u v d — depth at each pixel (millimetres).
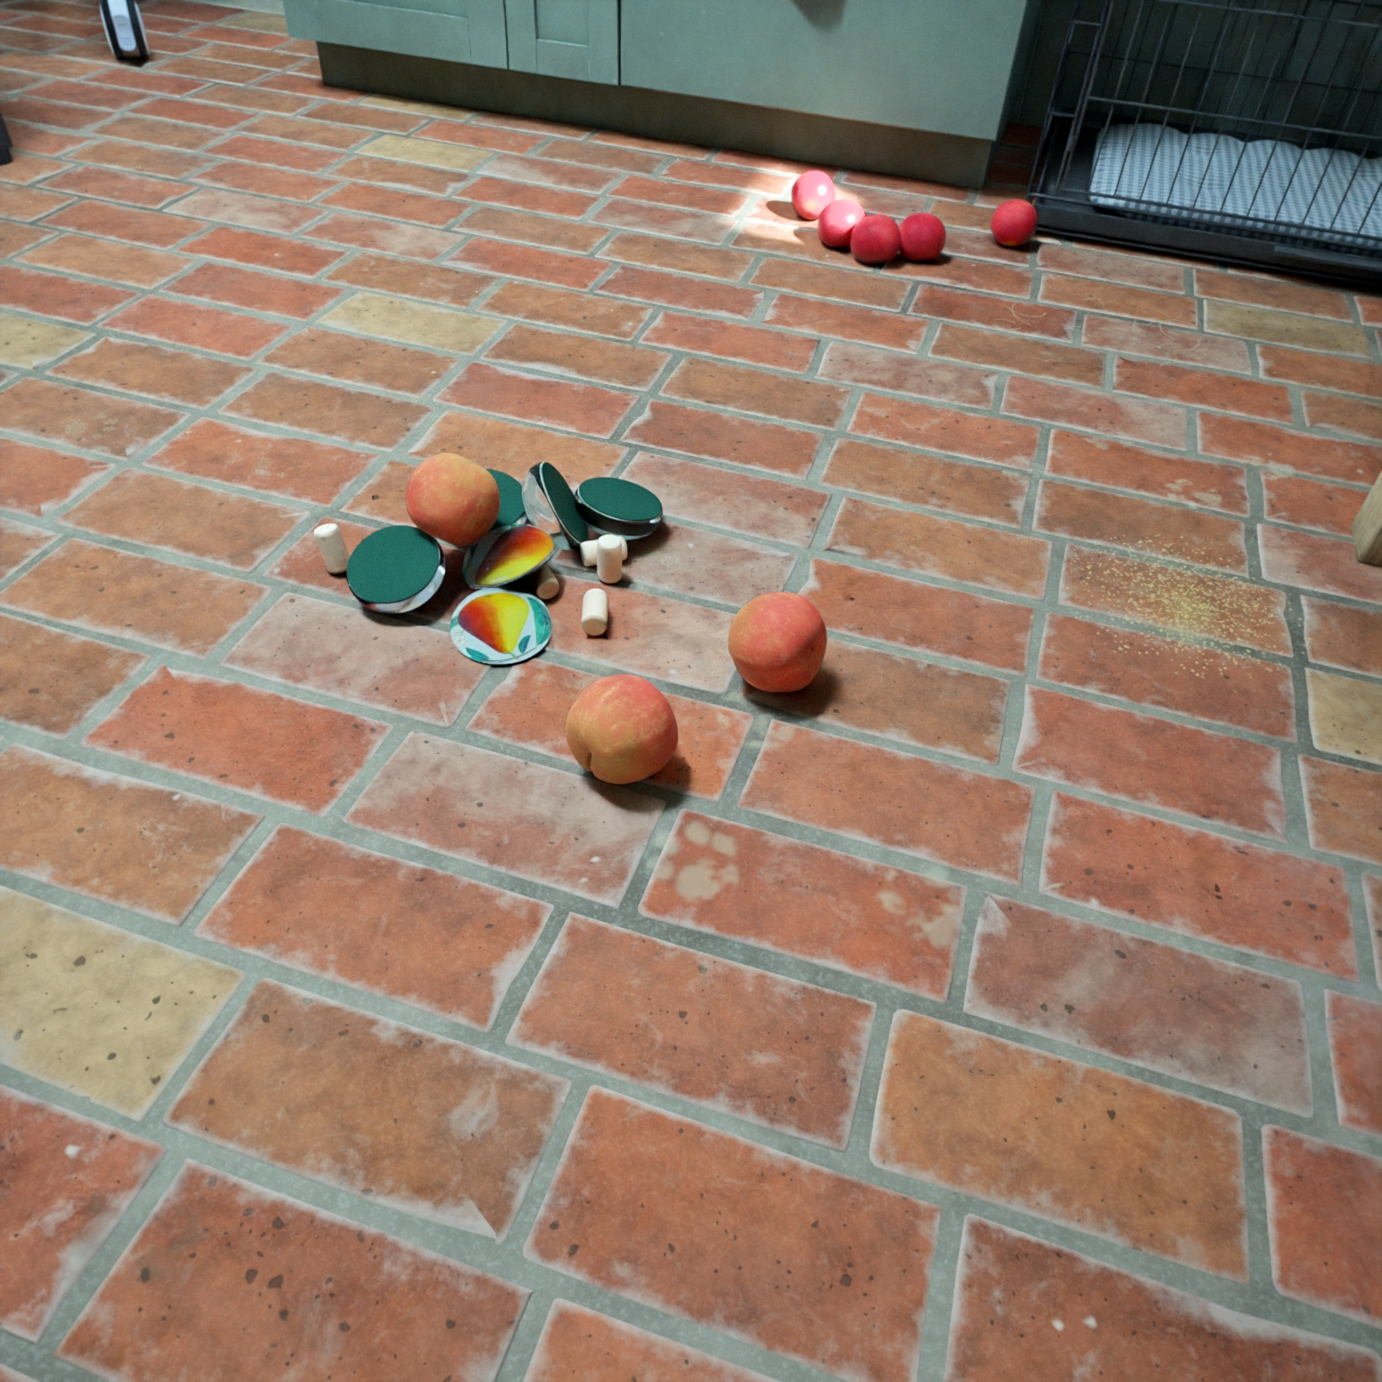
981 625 998
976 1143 645
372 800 812
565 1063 671
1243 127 2031
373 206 1658
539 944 731
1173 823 836
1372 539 1082
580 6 1800
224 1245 584
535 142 1912
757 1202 614
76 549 1012
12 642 917
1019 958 741
